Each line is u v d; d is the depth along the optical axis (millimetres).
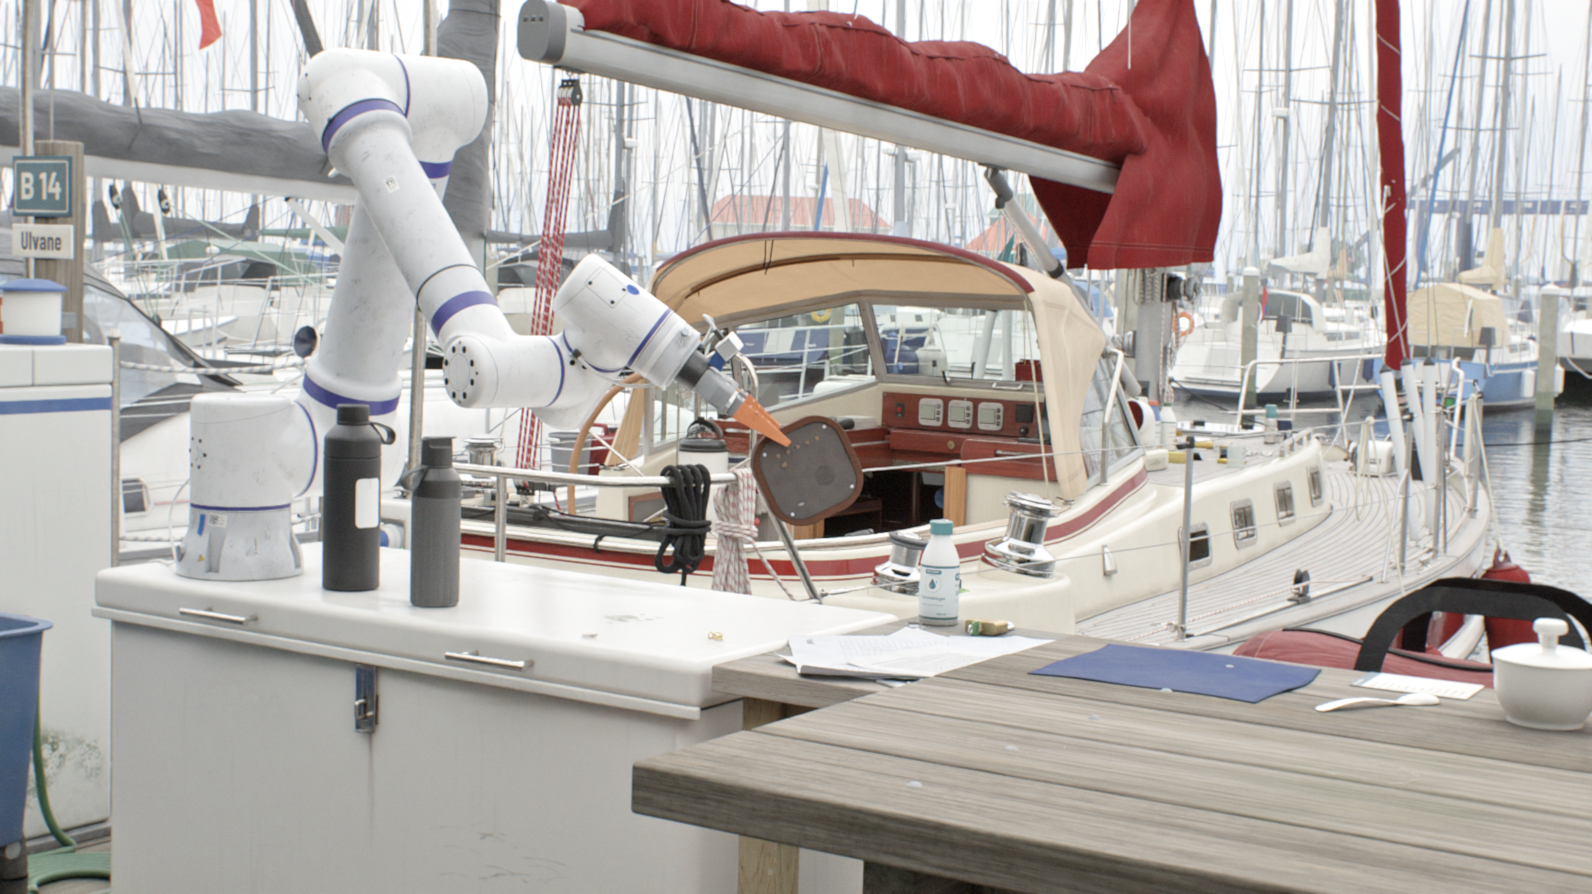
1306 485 9809
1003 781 1539
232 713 3273
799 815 1486
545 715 2930
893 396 8969
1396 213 13252
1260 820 1450
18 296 3915
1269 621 6941
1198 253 10103
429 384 11669
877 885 1499
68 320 4138
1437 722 1796
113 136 10648
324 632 3133
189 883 3348
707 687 2787
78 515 3957
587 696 2869
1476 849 1392
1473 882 1315
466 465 4997
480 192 12840
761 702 2750
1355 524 9989
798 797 1486
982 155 8641
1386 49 12955
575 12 6420
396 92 3182
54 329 3956
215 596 3259
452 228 3027
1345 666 2313
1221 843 1388
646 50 6711
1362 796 1527
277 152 11588
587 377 2968
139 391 10313
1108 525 7448
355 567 3252
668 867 2829
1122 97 9501
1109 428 8225
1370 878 1317
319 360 3430
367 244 3322
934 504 9220
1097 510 7424
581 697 2874
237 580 3325
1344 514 10411
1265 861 1348
